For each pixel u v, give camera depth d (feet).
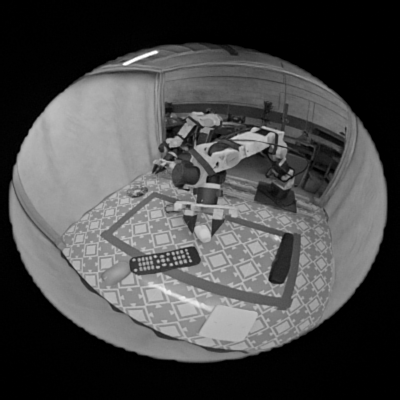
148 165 2.620
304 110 7.153
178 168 1.007
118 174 2.037
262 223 1.645
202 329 0.632
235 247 1.375
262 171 8.010
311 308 0.635
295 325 0.513
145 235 1.470
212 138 13.122
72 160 1.215
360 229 0.763
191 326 0.694
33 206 0.777
